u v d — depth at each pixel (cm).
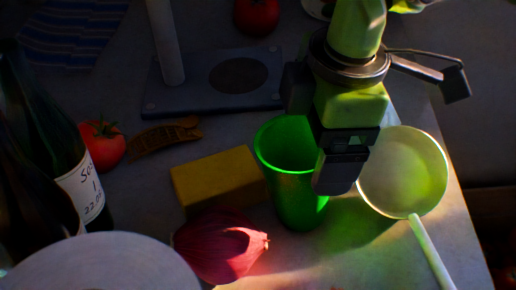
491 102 132.3
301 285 58.8
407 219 60.9
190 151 73.6
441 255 59.9
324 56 49.8
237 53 85.4
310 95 51.7
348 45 48.3
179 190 64.3
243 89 79.4
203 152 73.3
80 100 82.7
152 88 81.3
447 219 63.0
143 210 67.4
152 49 90.0
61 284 33.0
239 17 87.8
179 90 80.5
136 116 79.2
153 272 33.1
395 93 78.1
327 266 60.1
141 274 33.1
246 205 66.0
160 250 34.1
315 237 62.8
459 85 52.5
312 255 61.2
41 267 34.0
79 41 92.8
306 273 59.7
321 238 62.6
